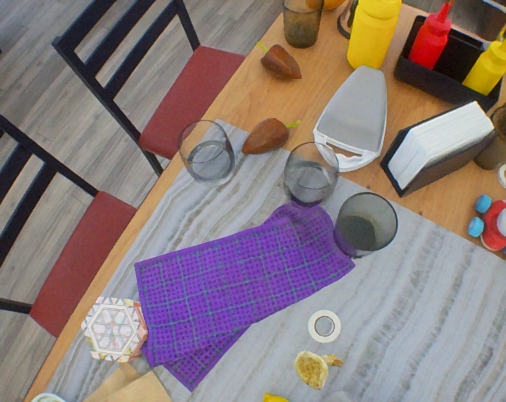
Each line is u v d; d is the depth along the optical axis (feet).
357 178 1.826
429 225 1.699
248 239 1.718
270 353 1.549
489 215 1.596
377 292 1.606
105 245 2.768
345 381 1.472
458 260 1.620
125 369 1.543
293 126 1.969
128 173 4.739
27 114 5.347
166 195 1.877
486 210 1.628
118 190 4.658
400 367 1.469
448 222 1.697
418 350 1.488
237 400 1.480
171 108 3.200
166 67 5.383
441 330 1.508
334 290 1.629
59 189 4.750
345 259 1.606
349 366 1.496
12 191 4.820
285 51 1.981
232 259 1.692
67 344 1.623
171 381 1.531
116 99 5.240
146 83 5.299
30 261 4.386
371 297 1.601
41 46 5.968
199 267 1.707
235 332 1.571
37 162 4.962
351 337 1.543
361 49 1.871
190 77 3.318
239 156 1.925
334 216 1.760
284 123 1.981
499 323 1.481
